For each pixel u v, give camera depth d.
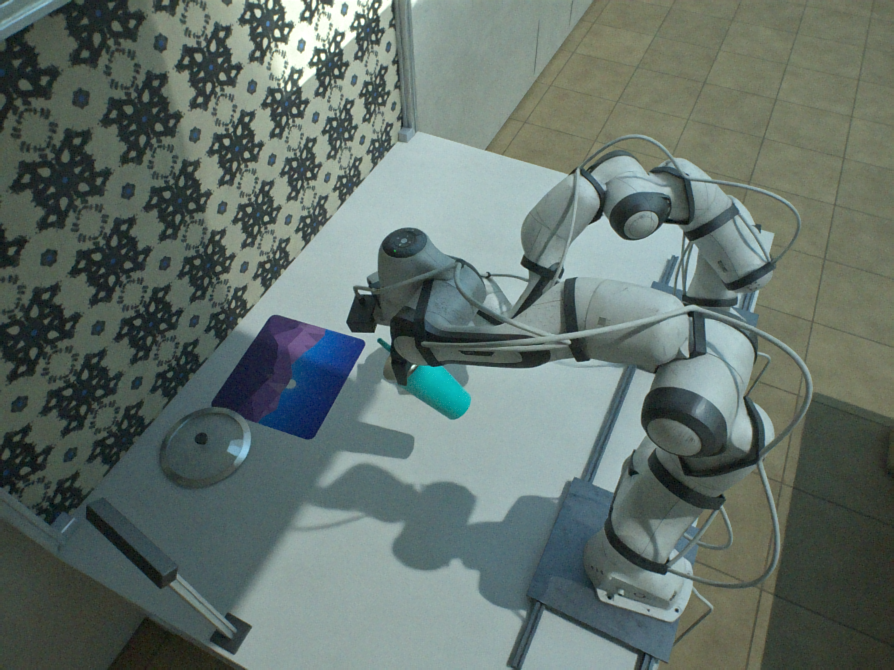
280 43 1.573
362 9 1.836
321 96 1.802
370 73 1.993
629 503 1.045
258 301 1.866
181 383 1.679
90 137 1.191
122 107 1.231
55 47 1.074
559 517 1.438
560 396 1.660
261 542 1.439
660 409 0.798
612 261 1.946
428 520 1.465
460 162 2.239
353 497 1.500
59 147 1.143
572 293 0.861
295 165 1.803
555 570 1.368
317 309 1.845
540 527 1.452
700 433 0.781
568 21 4.041
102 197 1.261
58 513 1.444
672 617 1.301
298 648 1.306
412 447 1.577
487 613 1.343
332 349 1.758
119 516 0.928
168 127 1.349
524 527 1.453
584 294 0.854
